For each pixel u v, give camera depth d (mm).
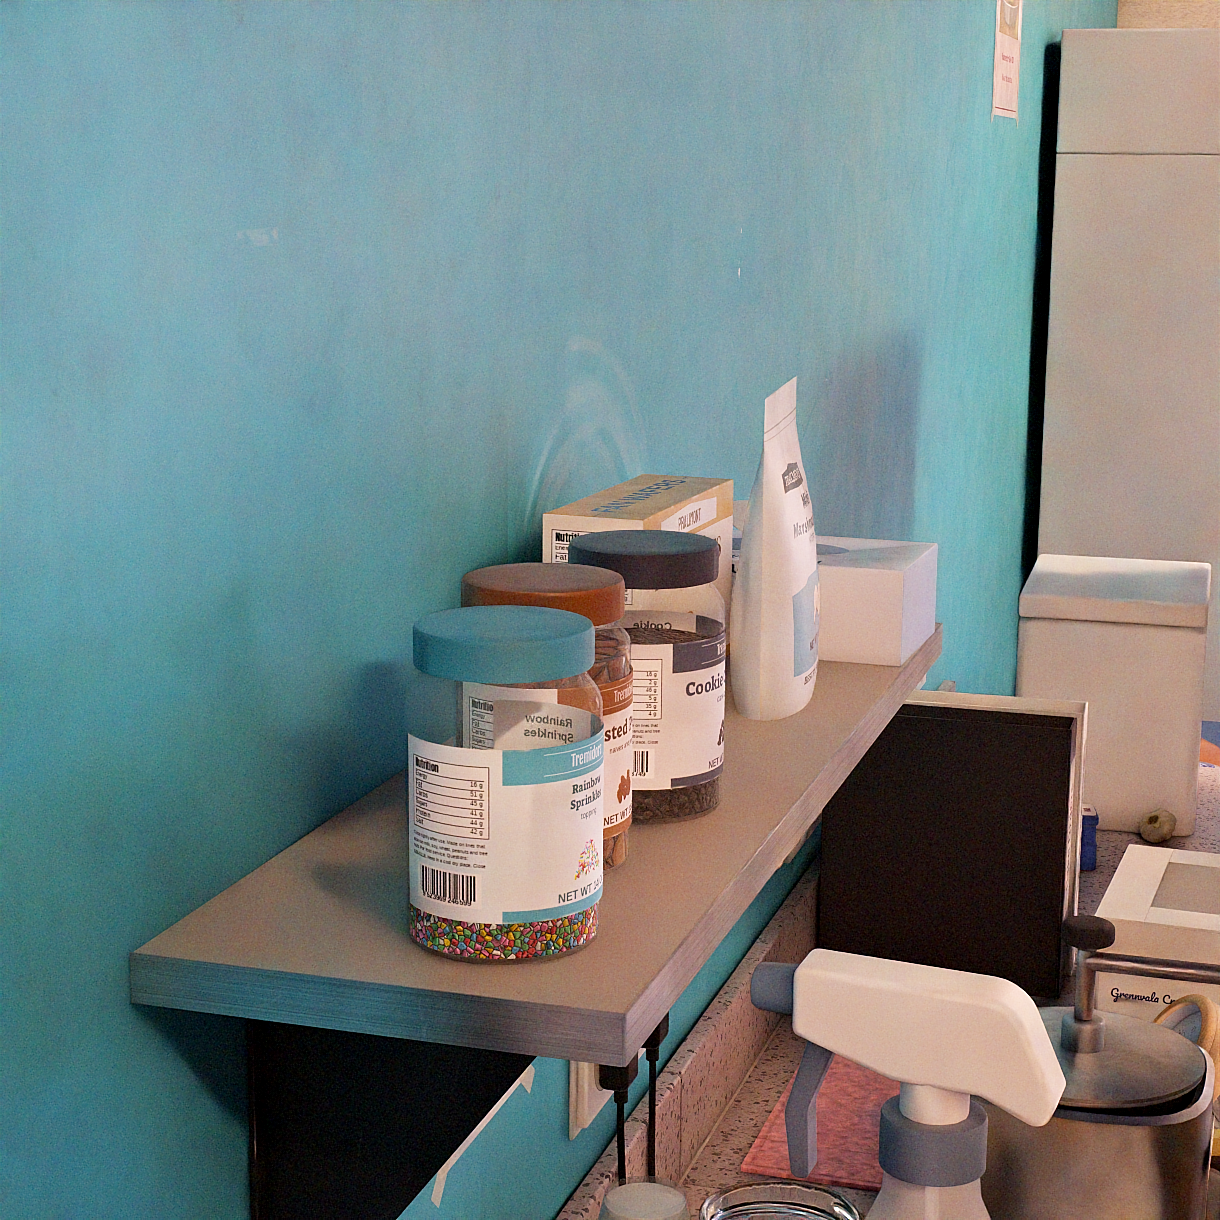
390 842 1224
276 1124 1200
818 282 2410
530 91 1505
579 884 1050
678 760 1252
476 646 1017
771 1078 2215
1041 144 4194
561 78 1564
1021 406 4170
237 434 1127
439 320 1377
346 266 1240
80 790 1004
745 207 2084
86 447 989
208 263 1086
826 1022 724
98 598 1008
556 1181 1725
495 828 1027
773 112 2164
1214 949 2264
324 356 1220
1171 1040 1758
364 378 1274
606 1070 1760
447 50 1360
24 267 932
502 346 1486
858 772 2444
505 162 1468
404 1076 1171
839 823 2461
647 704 1242
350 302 1248
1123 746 2992
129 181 1009
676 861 1196
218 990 1044
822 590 1650
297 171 1173
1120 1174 1648
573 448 1644
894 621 1636
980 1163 722
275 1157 1204
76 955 1010
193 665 1099
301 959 1049
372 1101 1180
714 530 1617
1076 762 2447
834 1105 2144
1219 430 4165
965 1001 706
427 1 1325
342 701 1274
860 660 1650
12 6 911
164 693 1072
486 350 1458
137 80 1010
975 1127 717
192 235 1069
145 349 1033
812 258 2373
